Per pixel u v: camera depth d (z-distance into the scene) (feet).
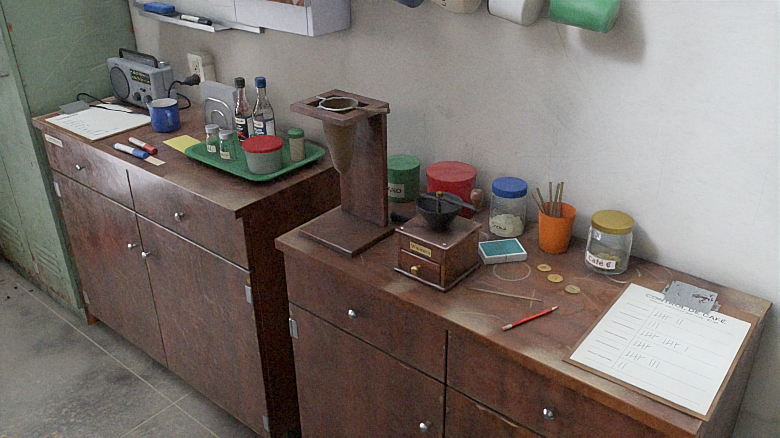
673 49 3.980
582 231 4.839
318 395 5.404
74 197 7.166
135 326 7.393
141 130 6.644
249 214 5.252
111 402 7.141
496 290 4.272
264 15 5.515
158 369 7.594
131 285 7.052
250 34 6.390
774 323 4.192
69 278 7.944
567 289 4.261
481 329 3.923
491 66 4.821
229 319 5.945
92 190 6.813
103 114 7.019
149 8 6.923
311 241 4.835
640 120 4.266
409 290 4.281
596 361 3.645
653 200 4.407
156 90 6.900
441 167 5.080
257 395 6.134
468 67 4.950
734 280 4.255
